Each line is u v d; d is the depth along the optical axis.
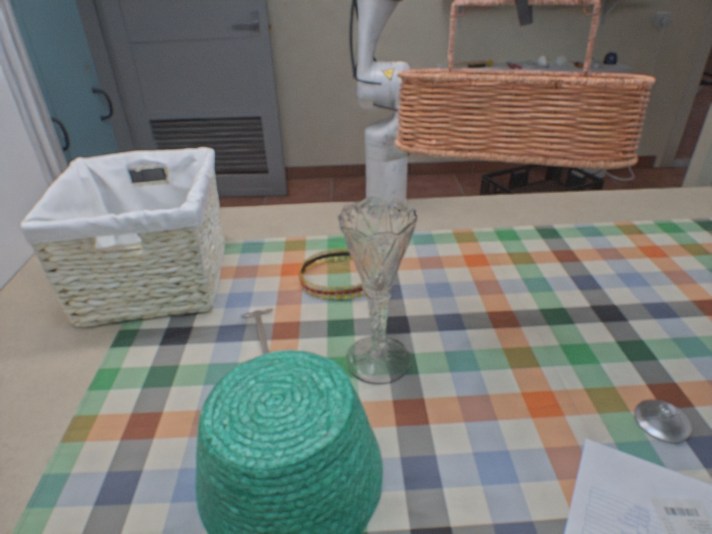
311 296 0.875
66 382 0.716
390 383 0.697
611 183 3.157
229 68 2.701
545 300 0.844
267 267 0.958
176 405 0.674
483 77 0.544
